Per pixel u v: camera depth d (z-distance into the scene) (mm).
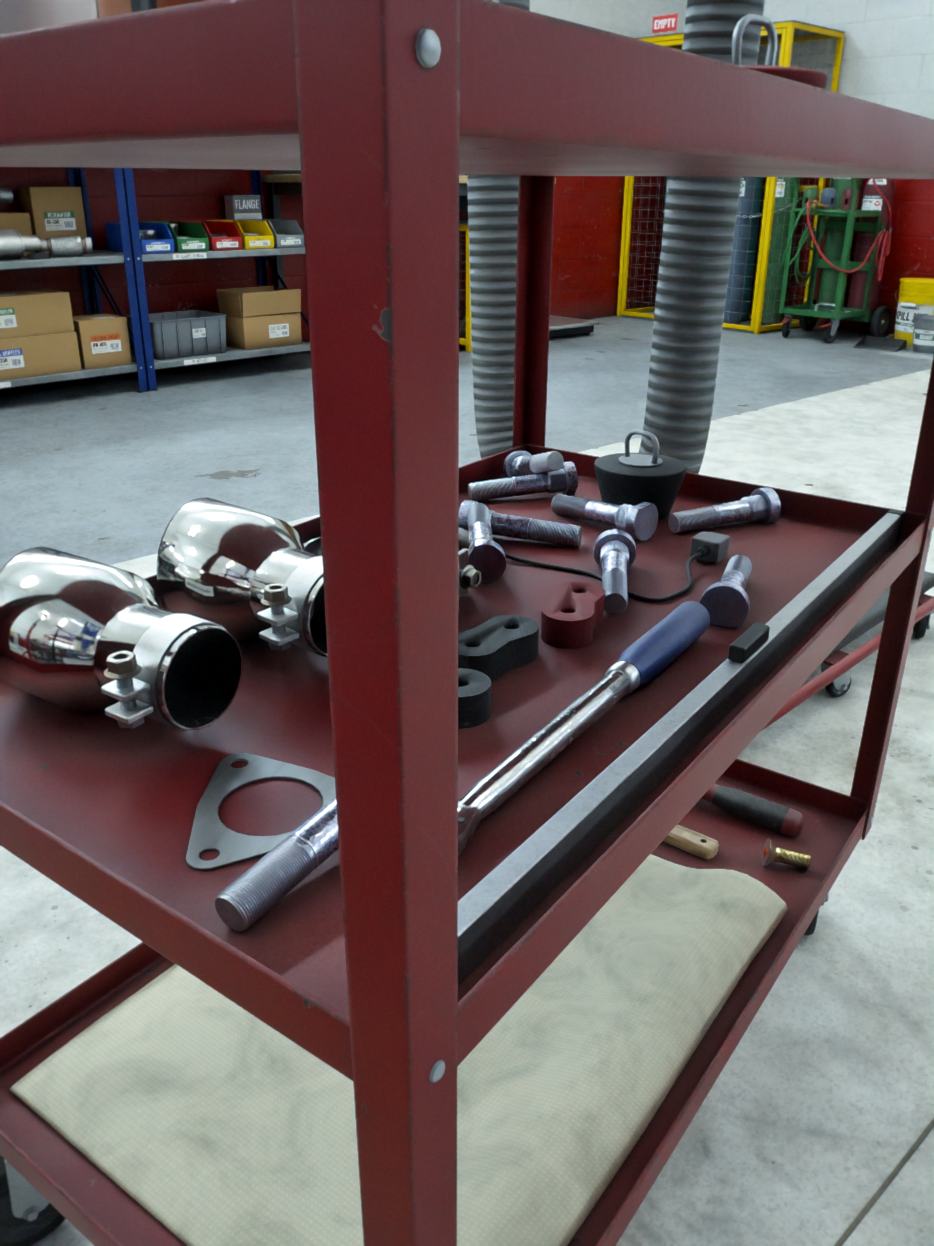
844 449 3469
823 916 1238
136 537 2553
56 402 4138
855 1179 903
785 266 5930
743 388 4511
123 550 2462
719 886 1001
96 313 4547
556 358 5250
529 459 1143
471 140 297
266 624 726
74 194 4197
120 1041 841
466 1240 659
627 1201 685
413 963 348
